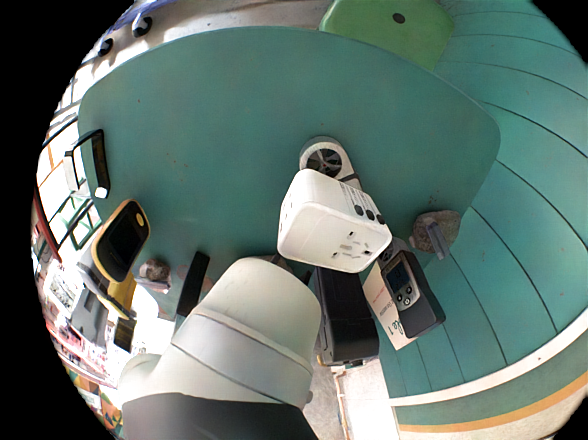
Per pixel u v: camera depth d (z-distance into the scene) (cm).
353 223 12.2
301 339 9.0
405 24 21.6
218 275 25.4
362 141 15.9
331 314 19.8
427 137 16.1
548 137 17.5
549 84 10.8
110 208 13.1
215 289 8.8
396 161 17.7
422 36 23.4
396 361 62.8
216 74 9.4
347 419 89.9
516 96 22.7
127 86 5.8
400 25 22.0
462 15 24.0
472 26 23.6
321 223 11.7
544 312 18.0
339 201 12.4
